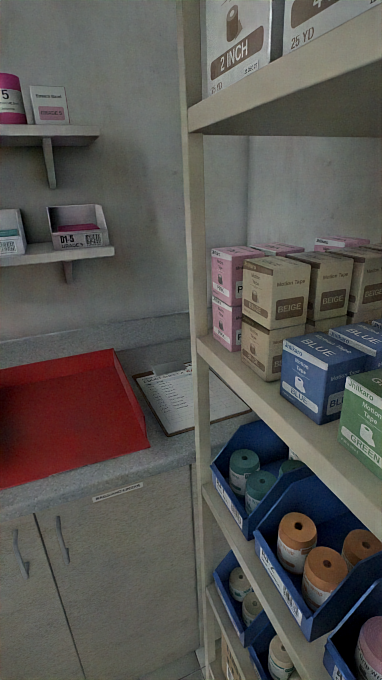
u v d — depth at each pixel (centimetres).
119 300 122.2
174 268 125.5
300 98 31.1
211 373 105.8
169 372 107.0
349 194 84.3
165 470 74.7
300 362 39.0
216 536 93.0
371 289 47.6
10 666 82.2
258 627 75.3
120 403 93.2
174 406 90.7
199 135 50.2
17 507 64.7
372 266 46.2
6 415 90.0
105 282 118.2
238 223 128.4
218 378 102.9
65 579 78.8
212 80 45.6
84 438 80.6
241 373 49.4
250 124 44.3
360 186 80.9
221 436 80.2
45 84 93.7
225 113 39.4
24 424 86.3
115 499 76.0
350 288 48.1
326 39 24.8
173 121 108.5
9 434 82.9
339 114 39.5
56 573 77.2
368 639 41.7
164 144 109.8
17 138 81.9
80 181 104.9
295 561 55.1
